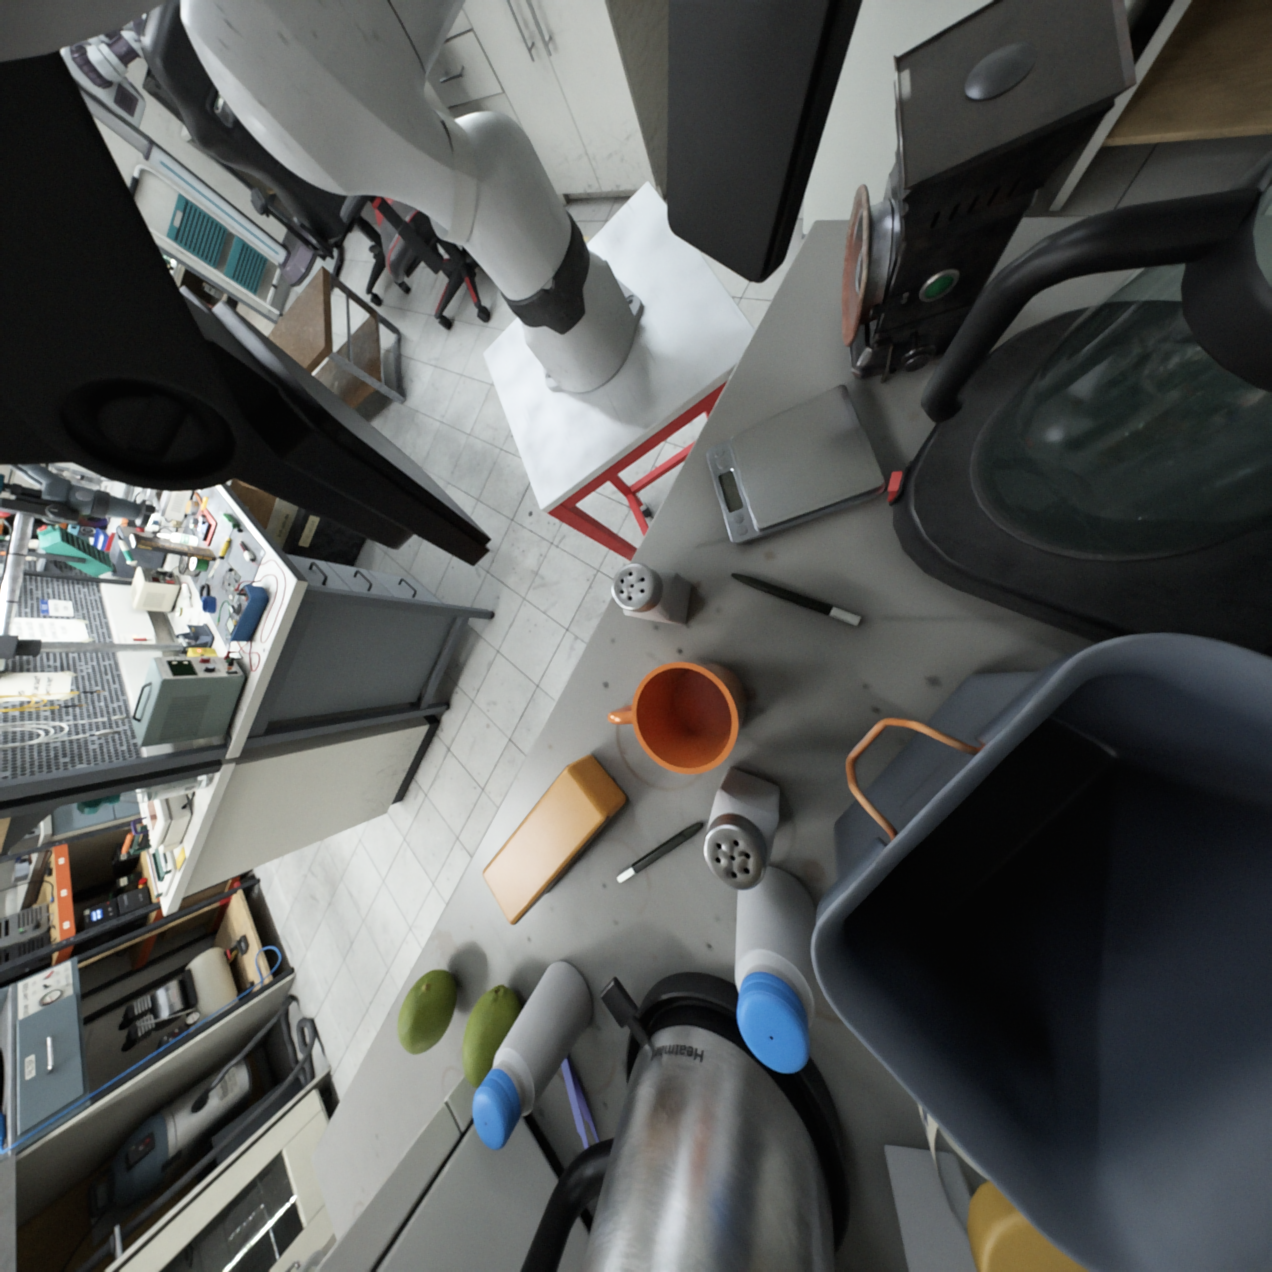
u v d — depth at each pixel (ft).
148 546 3.693
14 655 3.142
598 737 1.226
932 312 0.791
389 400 7.601
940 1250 0.640
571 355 1.555
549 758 1.308
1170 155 2.775
